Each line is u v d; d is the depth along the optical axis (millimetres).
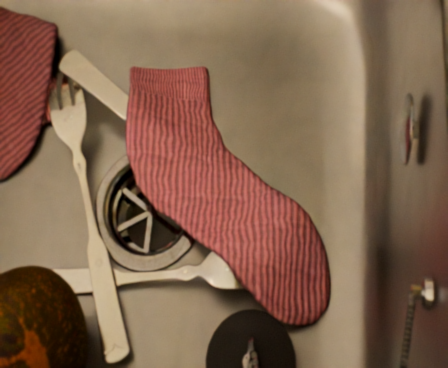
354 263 431
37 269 390
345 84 484
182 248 449
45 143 488
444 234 280
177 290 441
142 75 490
